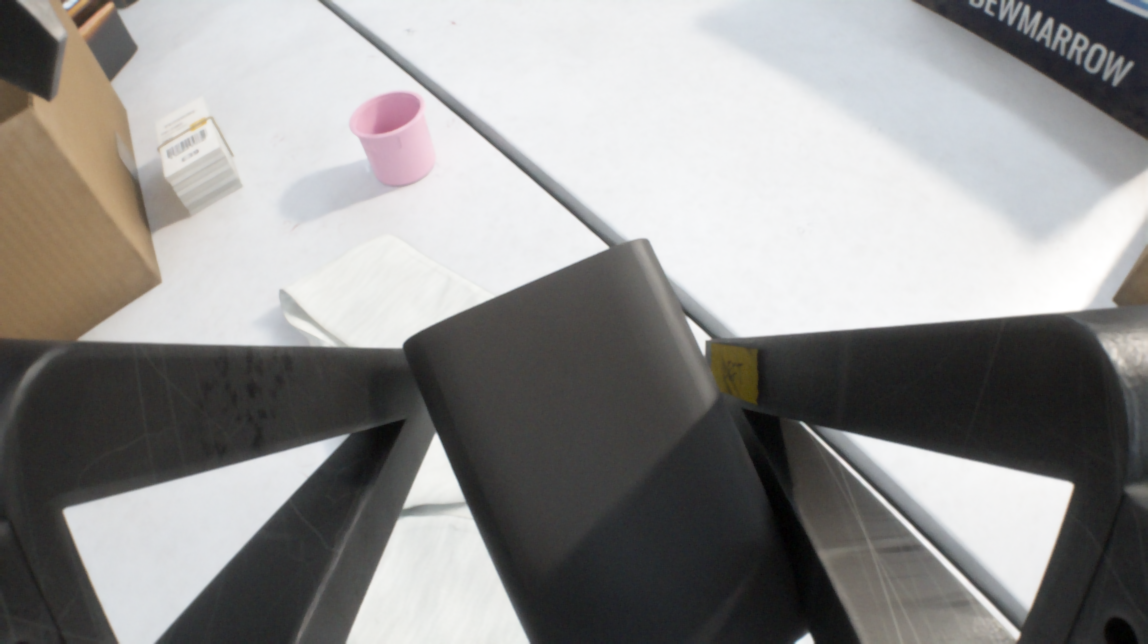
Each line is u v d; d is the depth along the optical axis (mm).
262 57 550
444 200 403
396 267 367
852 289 336
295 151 453
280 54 548
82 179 311
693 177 395
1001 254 341
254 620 57
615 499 69
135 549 281
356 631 244
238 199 428
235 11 630
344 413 68
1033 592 233
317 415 62
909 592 58
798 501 71
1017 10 433
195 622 56
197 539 284
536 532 69
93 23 544
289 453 309
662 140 418
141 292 382
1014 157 388
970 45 472
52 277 331
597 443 70
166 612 262
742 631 67
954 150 395
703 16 511
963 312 320
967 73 448
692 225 372
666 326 73
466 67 493
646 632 67
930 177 381
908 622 55
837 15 504
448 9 557
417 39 529
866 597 58
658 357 72
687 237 367
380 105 408
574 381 71
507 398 71
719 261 355
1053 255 337
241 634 56
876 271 342
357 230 396
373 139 381
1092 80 409
